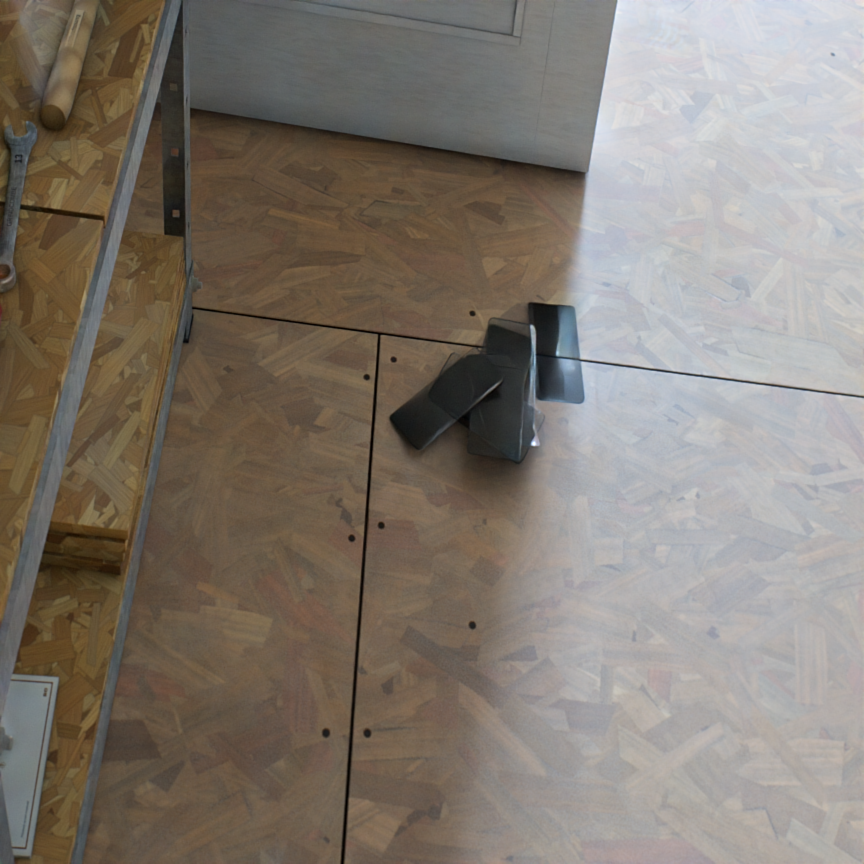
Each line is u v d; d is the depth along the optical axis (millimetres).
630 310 1841
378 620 1494
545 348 1781
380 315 1794
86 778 1251
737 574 1575
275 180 1948
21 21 1325
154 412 1513
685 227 1960
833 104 2184
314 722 1408
